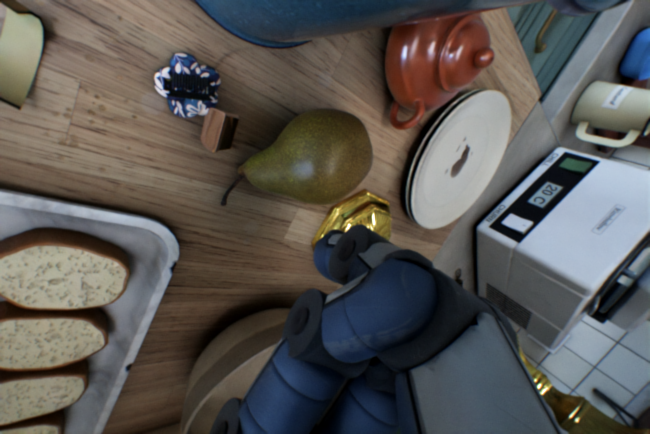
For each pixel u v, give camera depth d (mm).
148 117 199
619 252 469
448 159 394
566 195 556
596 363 885
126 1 166
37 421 242
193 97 199
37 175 182
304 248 348
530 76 435
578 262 483
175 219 245
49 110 171
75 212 189
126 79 183
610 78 631
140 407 329
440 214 449
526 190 594
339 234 104
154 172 218
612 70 616
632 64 594
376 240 83
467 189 462
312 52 239
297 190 230
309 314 65
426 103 279
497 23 341
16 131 167
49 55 160
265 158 233
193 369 289
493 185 572
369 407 70
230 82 216
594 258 477
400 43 242
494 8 96
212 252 281
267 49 219
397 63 250
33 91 163
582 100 584
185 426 250
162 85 187
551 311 588
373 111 304
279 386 62
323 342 60
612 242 481
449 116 332
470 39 231
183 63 187
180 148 220
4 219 181
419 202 400
